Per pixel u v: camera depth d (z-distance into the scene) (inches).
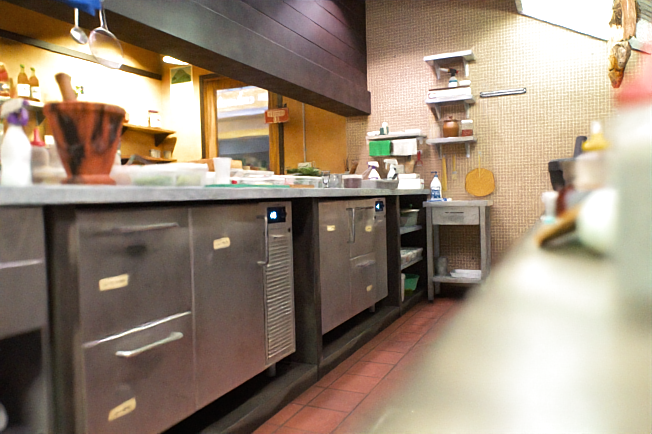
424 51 165.85
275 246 81.78
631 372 8.45
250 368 73.84
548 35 150.16
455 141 156.30
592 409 7.07
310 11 135.27
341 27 154.33
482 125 159.15
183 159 209.79
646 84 13.24
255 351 75.08
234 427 68.59
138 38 86.47
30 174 53.01
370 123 174.74
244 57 104.72
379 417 7.00
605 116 144.82
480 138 159.56
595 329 11.11
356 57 165.40
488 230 156.71
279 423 75.31
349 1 160.43
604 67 144.41
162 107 213.35
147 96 206.07
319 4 140.42
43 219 44.73
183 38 87.83
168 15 84.53
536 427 6.57
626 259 13.59
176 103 209.94
